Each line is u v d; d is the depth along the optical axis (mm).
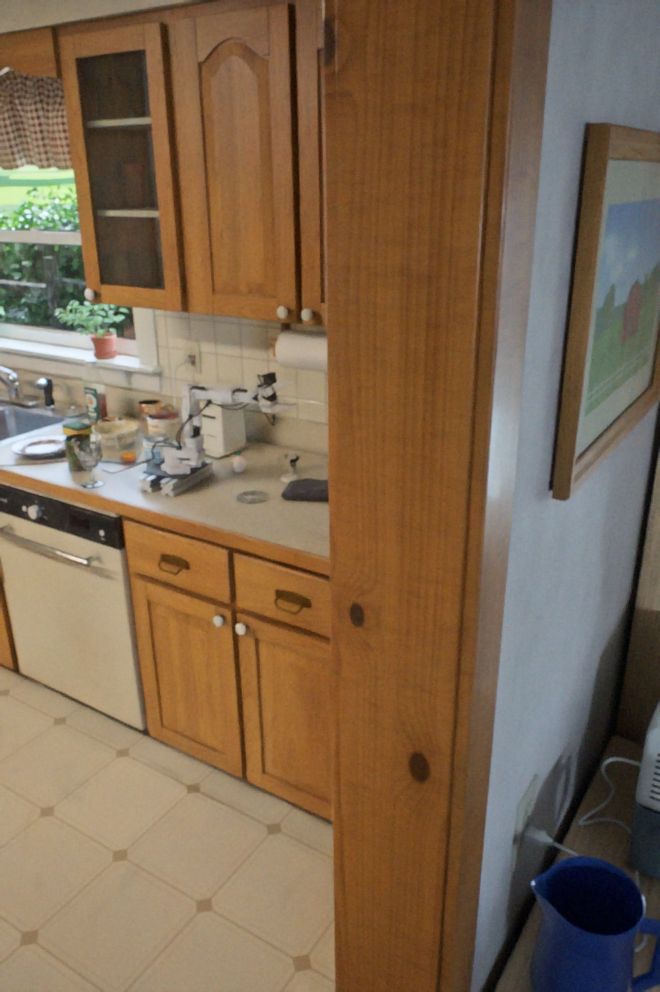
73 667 2598
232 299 2099
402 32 539
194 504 2131
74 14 2060
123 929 1956
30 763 2519
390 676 736
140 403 2750
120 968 1858
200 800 2364
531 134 560
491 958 1059
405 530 673
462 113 535
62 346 3116
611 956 888
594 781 1388
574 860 975
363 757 791
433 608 684
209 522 2019
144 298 2269
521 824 1028
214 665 2202
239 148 1937
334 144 598
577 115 684
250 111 1887
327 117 594
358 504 691
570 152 687
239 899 2036
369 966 898
